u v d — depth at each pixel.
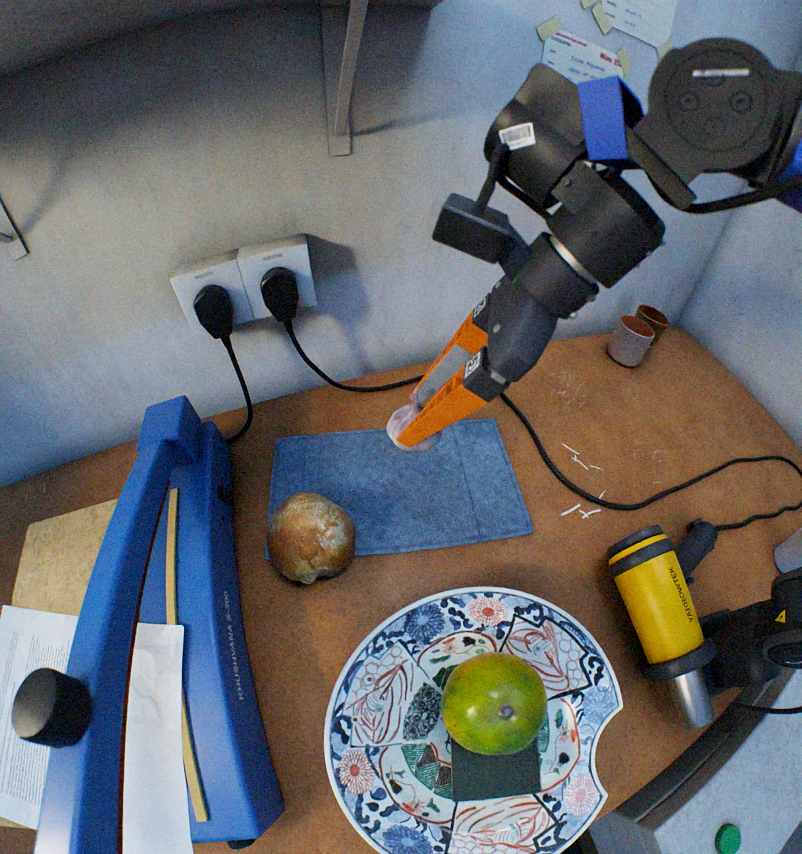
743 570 0.326
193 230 0.290
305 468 0.423
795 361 0.454
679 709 0.208
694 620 0.235
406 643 0.263
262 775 0.185
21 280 0.215
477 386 0.218
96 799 0.069
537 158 0.135
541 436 0.470
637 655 0.280
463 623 0.276
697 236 0.518
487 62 0.233
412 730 0.232
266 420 0.478
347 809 0.167
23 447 0.359
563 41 0.214
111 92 0.143
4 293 0.210
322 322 0.455
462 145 0.313
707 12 0.162
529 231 0.436
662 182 0.107
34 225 0.187
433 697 0.254
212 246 0.314
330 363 0.517
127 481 0.240
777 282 0.443
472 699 0.179
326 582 0.338
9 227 0.169
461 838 0.157
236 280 0.322
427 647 0.264
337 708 0.222
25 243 0.192
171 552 0.268
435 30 0.197
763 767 0.147
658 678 0.226
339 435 0.458
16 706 0.069
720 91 0.059
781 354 0.485
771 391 0.531
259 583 0.331
